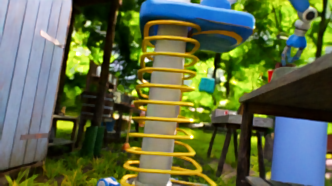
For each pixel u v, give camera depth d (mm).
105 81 3316
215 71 24076
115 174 2160
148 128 862
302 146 2333
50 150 3157
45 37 1787
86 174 2107
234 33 892
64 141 3004
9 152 1561
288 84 884
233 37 913
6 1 1391
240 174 1556
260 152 2821
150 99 879
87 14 17758
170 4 846
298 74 796
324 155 2364
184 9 847
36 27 1679
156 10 844
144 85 827
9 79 1485
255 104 1539
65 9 2016
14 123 1575
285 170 2381
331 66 616
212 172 2975
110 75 5286
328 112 1507
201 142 7877
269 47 18897
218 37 908
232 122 2686
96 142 3033
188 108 22675
